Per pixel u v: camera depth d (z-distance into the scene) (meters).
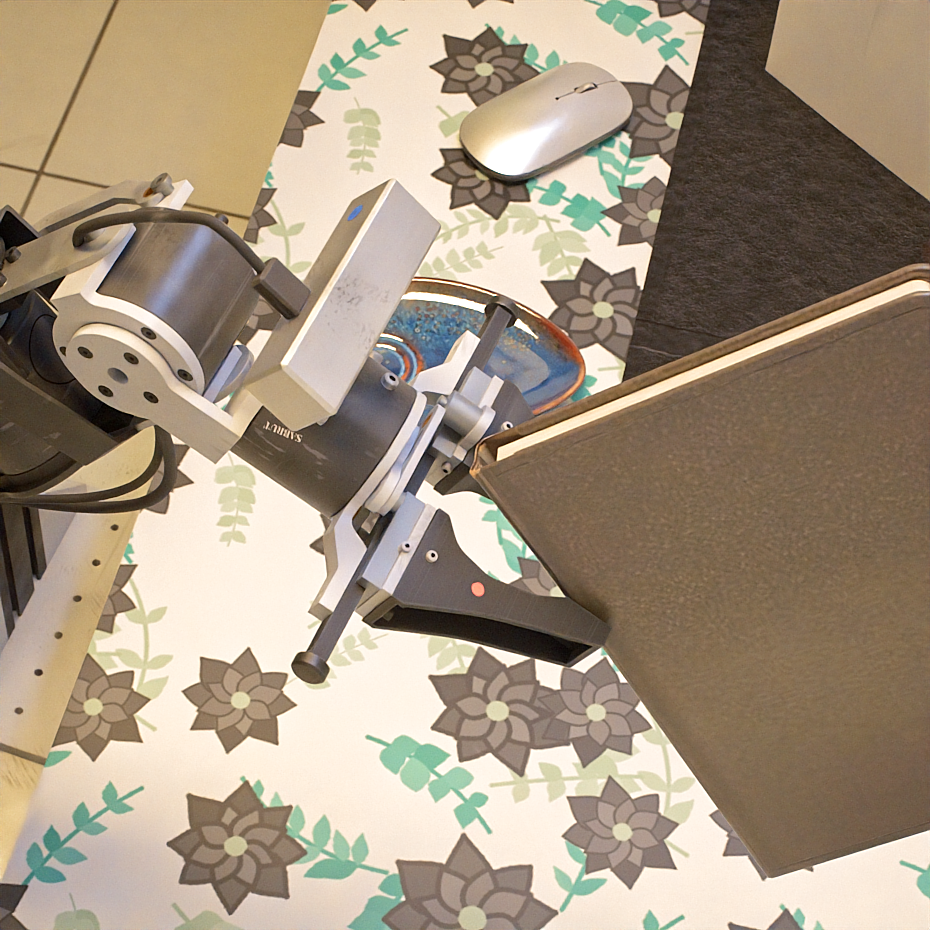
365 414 0.843
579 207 1.418
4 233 0.889
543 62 1.478
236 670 1.238
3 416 0.871
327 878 1.179
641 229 1.411
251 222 1.398
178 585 1.264
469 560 0.860
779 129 1.454
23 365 0.869
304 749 1.216
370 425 0.843
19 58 2.476
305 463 0.846
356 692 1.235
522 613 0.863
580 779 1.216
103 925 1.159
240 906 1.168
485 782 1.212
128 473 1.631
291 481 0.855
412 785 1.209
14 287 0.844
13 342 0.868
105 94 2.457
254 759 1.212
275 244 1.390
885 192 1.432
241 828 1.191
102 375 0.839
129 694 1.227
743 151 1.443
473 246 1.397
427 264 1.388
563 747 1.225
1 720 1.514
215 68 2.484
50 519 1.550
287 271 0.791
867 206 1.426
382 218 0.809
